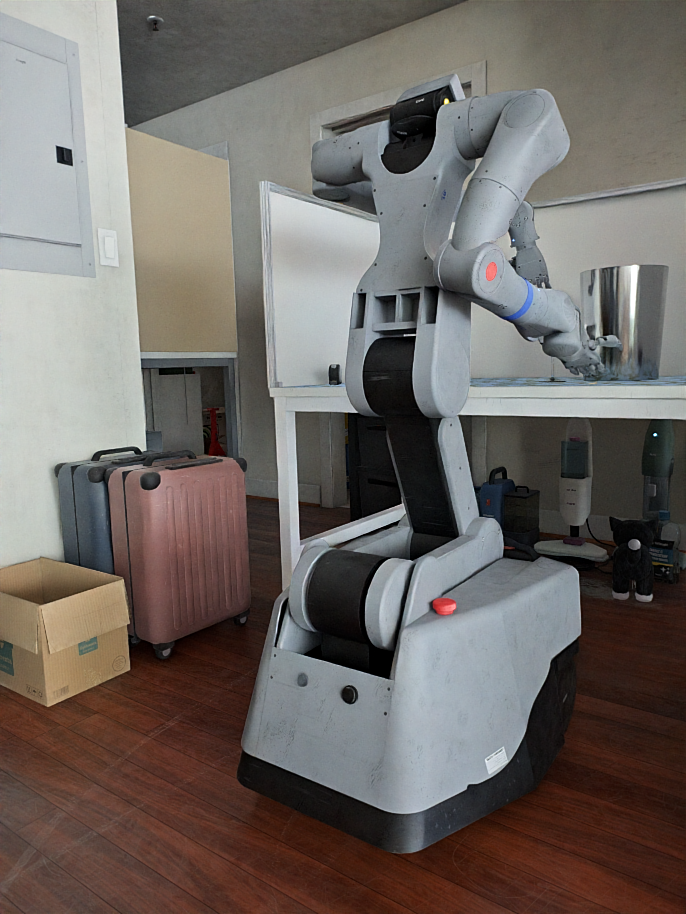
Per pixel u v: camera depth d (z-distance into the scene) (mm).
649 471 2578
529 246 1793
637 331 1768
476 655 1126
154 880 1062
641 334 1770
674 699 1580
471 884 1036
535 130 1079
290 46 3378
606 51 2690
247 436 4156
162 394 4860
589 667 1756
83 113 2082
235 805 1239
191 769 1355
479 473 3240
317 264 2262
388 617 1093
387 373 1235
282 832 1164
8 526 1973
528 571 1352
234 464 2003
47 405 2048
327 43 3357
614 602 2219
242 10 3027
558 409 1600
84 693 1688
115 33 2158
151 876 1071
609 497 2904
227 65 3571
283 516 2146
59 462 2091
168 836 1161
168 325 3160
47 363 2040
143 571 1823
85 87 2086
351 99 3414
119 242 2215
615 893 1011
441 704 1076
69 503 1993
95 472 1913
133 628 1887
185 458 2064
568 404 1585
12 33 1895
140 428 2325
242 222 3958
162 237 3102
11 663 1695
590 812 1194
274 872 1072
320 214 2260
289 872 1071
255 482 4146
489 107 1155
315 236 2245
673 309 2175
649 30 2592
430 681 1070
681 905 986
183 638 2018
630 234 2220
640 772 1305
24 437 1996
